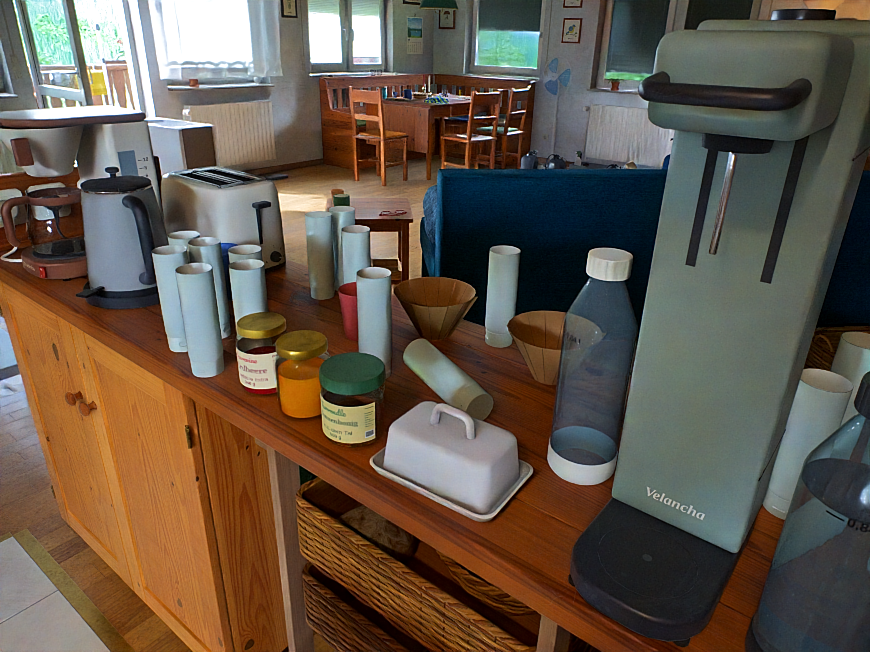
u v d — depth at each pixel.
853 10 5.278
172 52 5.555
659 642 0.539
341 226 1.205
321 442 0.793
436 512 0.681
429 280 1.119
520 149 6.794
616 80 6.693
